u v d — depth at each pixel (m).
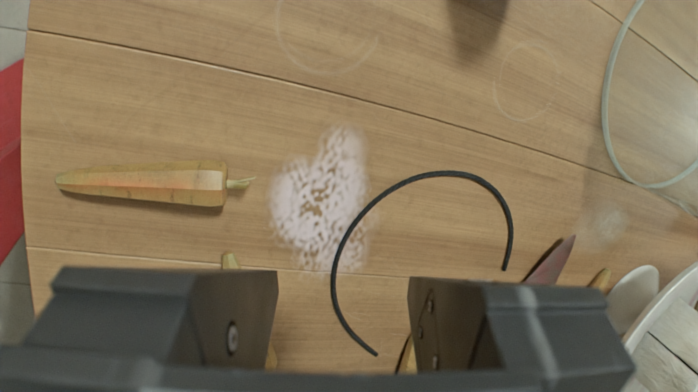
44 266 0.233
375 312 0.413
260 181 0.297
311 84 0.282
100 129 0.220
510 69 0.354
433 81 0.327
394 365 0.463
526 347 0.070
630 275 0.606
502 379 0.059
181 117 0.246
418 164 0.358
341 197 0.337
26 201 0.210
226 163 0.277
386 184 0.352
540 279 0.497
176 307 0.058
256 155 0.286
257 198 0.302
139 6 0.200
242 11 0.235
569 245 0.481
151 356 0.050
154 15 0.208
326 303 0.379
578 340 0.074
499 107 0.368
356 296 0.393
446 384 0.056
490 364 0.072
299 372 0.052
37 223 0.219
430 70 0.321
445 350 0.101
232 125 0.267
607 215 0.517
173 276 0.061
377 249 0.379
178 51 0.226
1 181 0.412
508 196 0.424
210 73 0.243
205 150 0.265
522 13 0.332
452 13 0.305
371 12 0.277
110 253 0.258
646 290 0.612
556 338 0.073
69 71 0.194
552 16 0.347
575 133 0.426
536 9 0.336
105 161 0.231
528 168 0.419
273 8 0.244
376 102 0.313
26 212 0.212
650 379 0.486
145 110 0.231
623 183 0.503
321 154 0.312
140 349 0.050
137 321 0.054
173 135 0.249
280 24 0.251
